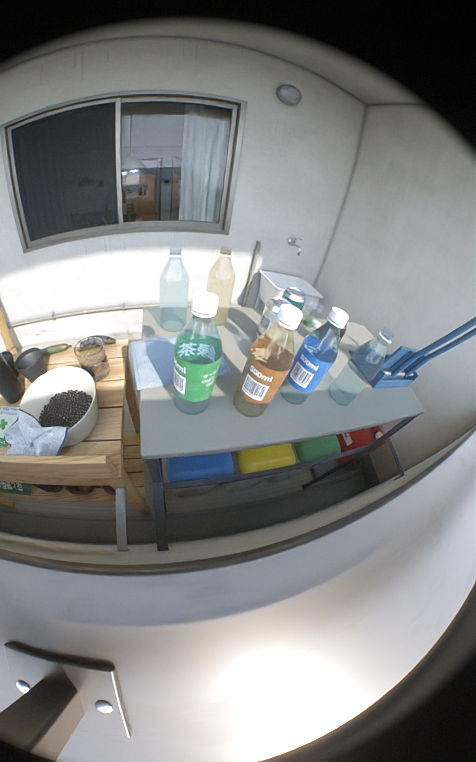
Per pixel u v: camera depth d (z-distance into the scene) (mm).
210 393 358
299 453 862
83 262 1325
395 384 475
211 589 87
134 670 53
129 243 1276
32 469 376
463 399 483
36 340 1822
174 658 61
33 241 1079
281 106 385
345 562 90
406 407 448
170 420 385
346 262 1180
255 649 63
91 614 72
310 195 953
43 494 910
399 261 720
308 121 437
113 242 1246
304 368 347
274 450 841
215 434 374
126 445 1120
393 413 429
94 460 363
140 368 444
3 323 1422
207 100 429
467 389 455
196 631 72
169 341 499
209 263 1486
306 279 1604
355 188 756
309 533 116
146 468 1257
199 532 1054
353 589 77
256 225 1217
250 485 1134
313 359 322
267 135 608
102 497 945
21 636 52
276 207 1080
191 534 1046
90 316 1746
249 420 394
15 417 495
